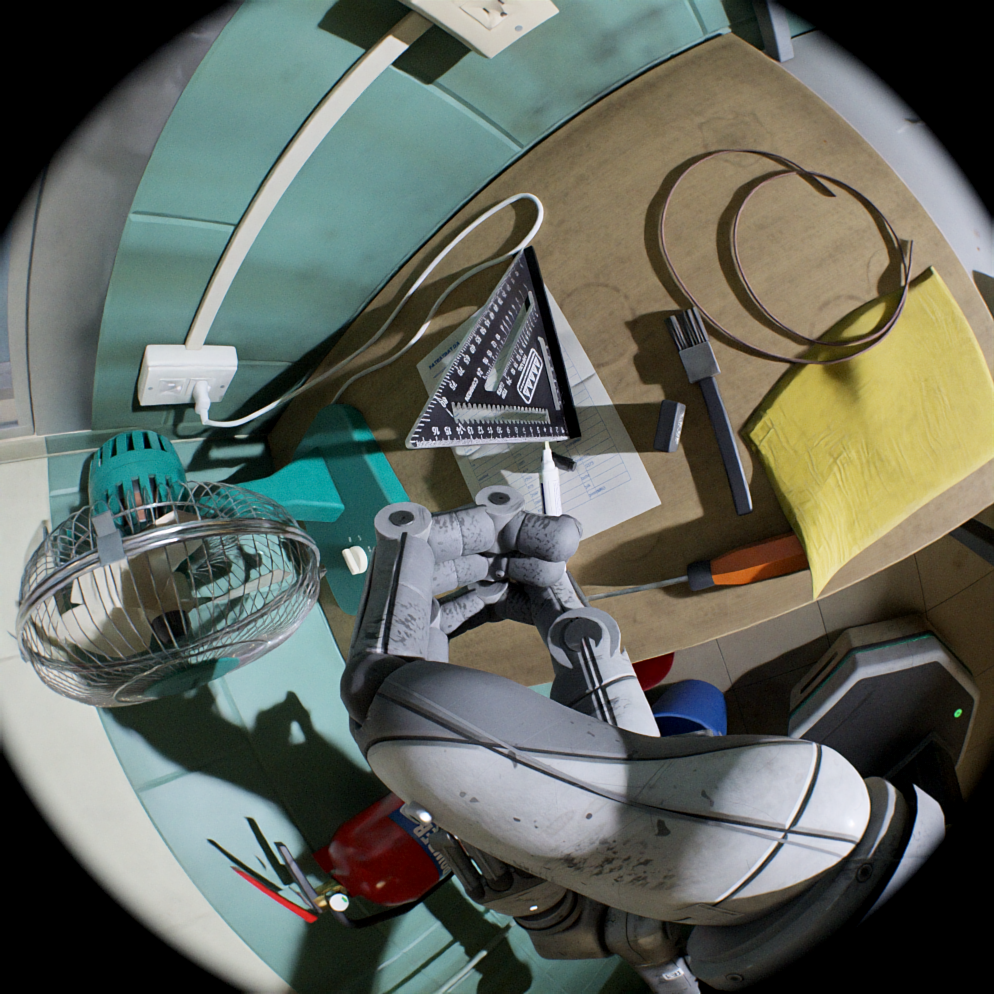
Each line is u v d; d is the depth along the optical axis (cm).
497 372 40.4
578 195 33.1
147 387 36.3
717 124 24.4
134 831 26.2
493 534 12.9
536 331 35.3
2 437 27.0
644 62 25.2
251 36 12.5
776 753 5.2
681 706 93.8
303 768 49.5
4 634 23.7
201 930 22.9
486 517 12.8
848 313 22.6
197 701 43.2
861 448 23.6
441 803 6.5
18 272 15.2
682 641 33.2
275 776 45.9
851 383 23.1
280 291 40.7
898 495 22.0
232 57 13.4
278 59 15.7
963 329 16.4
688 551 32.4
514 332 38.8
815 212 22.1
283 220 31.8
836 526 24.5
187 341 37.6
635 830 5.1
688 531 32.2
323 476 50.7
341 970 31.3
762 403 27.8
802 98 18.8
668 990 20.6
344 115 23.9
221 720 44.5
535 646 41.8
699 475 31.3
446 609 14.8
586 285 34.3
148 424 47.4
